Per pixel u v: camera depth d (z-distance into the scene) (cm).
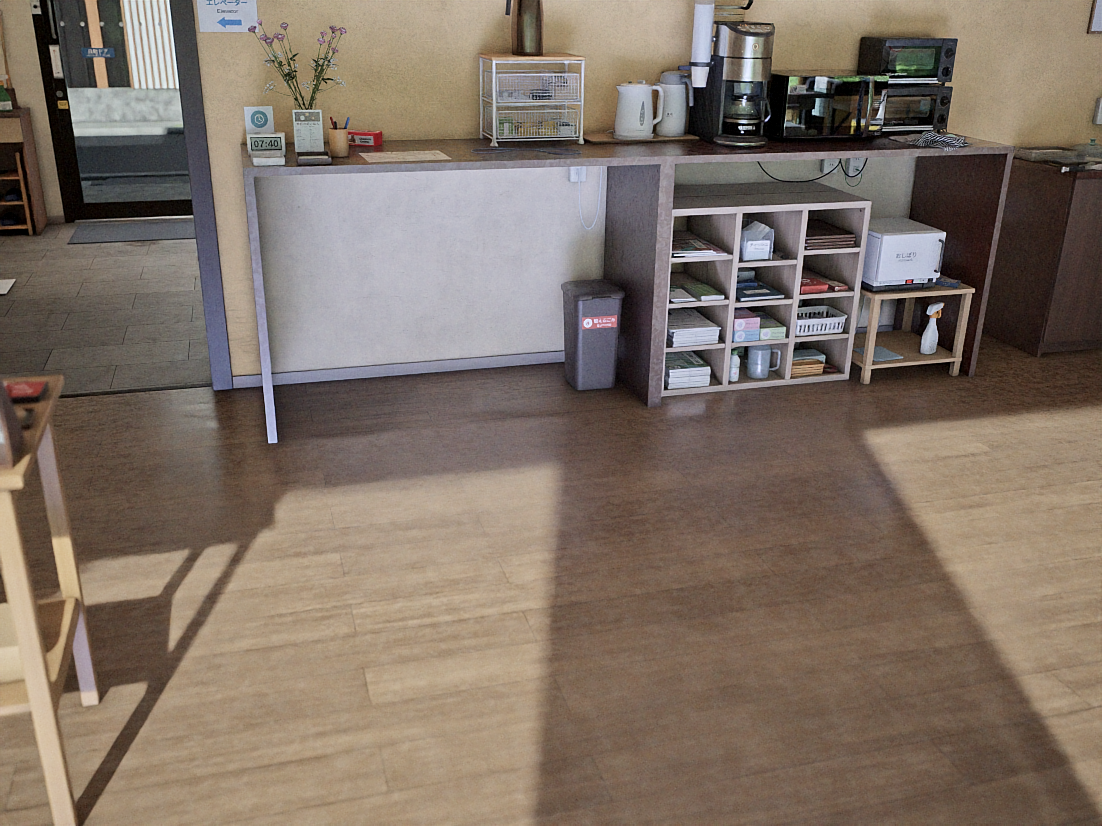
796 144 425.1
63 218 729.9
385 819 214.3
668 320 442.2
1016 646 274.5
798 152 404.4
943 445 395.6
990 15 474.0
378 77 411.3
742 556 315.9
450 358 462.6
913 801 221.4
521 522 333.8
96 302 553.9
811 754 234.5
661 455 383.3
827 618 285.4
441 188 434.0
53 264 626.1
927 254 441.0
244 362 437.9
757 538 326.4
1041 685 259.2
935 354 468.0
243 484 356.1
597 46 430.4
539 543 321.4
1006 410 429.8
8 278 595.5
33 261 632.0
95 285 584.6
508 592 295.2
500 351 467.9
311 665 262.3
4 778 223.7
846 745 237.5
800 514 341.8
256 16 391.4
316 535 324.0
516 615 284.4
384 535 324.6
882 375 466.8
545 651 269.2
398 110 417.9
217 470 366.0
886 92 431.0
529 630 277.9
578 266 463.4
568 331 442.3
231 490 351.7
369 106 414.3
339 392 437.5
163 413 413.4
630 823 214.3
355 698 250.4
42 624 224.4
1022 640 277.1
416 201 433.2
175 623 278.5
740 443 394.5
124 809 215.9
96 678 246.1
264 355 375.6
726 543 323.1
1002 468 377.3
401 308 448.1
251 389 439.2
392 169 364.1
